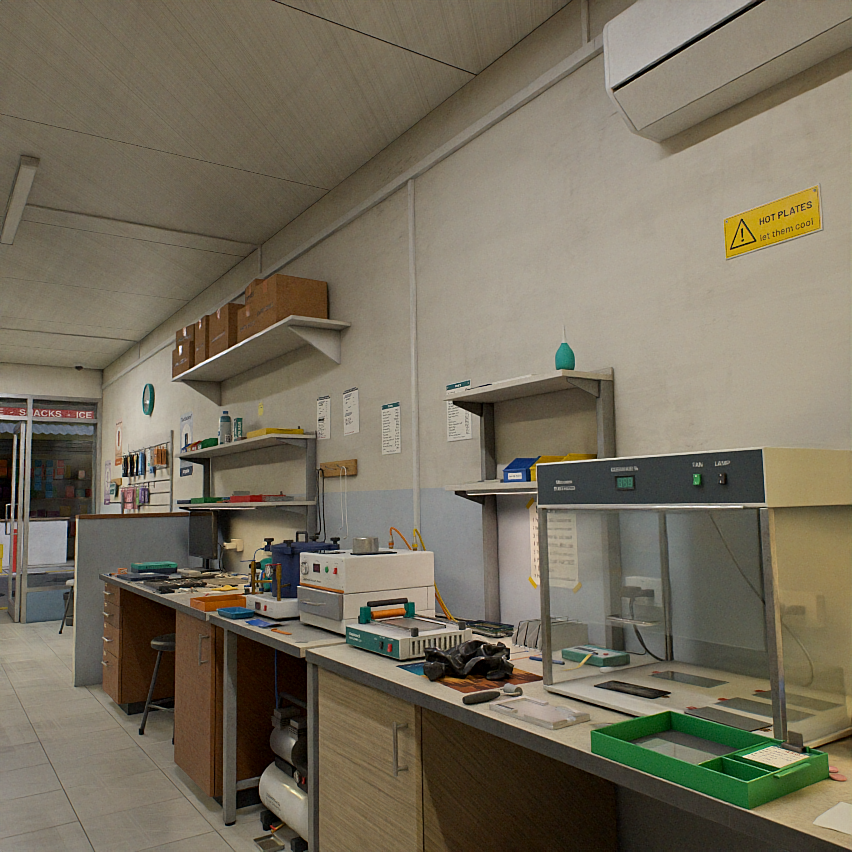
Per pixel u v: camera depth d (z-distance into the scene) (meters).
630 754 1.187
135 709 4.390
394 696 1.825
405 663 1.973
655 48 1.827
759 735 1.218
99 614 5.210
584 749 1.273
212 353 4.376
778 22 1.607
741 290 1.833
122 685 4.354
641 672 1.751
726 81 1.760
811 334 1.683
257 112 3.005
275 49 2.591
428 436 2.957
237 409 4.800
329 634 2.427
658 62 1.856
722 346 1.872
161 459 6.046
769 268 1.774
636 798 2.043
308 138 3.228
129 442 7.335
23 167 3.352
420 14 2.421
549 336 2.398
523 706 1.521
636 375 2.096
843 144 1.639
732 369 1.846
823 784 1.100
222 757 2.971
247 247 4.590
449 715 1.583
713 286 1.900
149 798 3.121
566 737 1.339
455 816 1.783
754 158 1.817
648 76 1.856
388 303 3.254
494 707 1.515
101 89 2.818
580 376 2.087
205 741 2.999
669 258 2.017
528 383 2.178
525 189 2.522
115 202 3.870
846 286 1.623
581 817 1.998
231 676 2.889
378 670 1.897
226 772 2.847
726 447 1.852
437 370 2.921
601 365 2.207
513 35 2.540
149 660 4.448
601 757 1.233
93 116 3.012
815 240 1.684
